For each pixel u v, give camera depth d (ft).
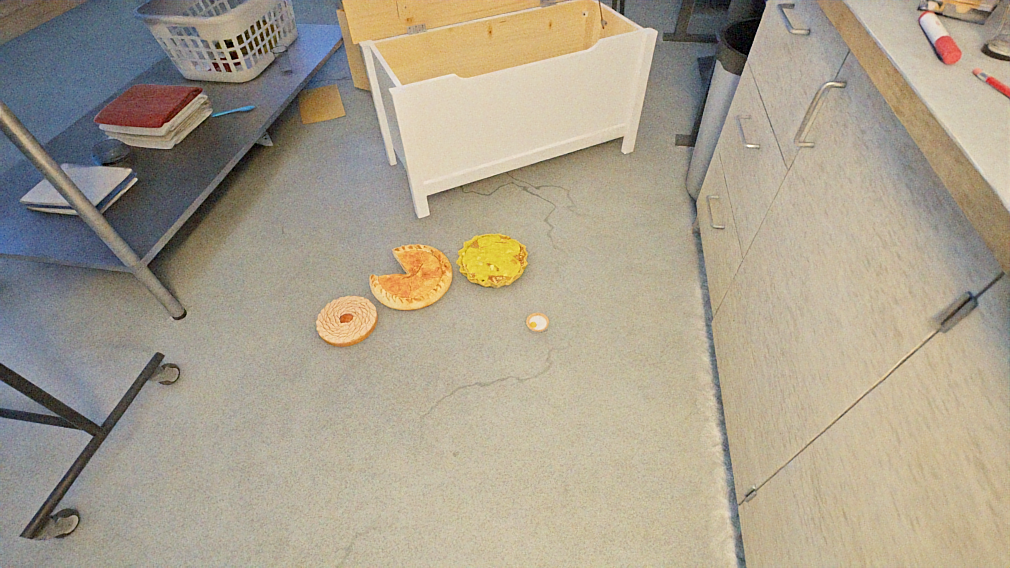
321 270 5.340
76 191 3.743
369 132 7.157
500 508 3.674
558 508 3.665
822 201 2.631
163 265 5.443
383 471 3.876
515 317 4.858
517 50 6.310
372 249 5.539
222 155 5.438
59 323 4.932
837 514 2.204
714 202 4.643
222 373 4.504
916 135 1.824
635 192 6.111
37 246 4.522
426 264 5.205
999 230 1.428
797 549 2.510
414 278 5.088
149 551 3.531
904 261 1.941
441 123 5.202
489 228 5.730
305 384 4.409
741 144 4.045
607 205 5.957
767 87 3.601
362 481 3.828
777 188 3.233
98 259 4.391
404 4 5.351
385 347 4.655
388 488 3.788
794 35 3.221
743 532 3.194
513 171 6.454
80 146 5.621
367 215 5.930
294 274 5.309
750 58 4.048
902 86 1.934
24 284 5.297
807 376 2.593
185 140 5.657
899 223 1.995
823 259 2.557
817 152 2.743
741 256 3.769
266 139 7.087
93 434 3.718
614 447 3.964
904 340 1.894
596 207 5.937
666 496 3.705
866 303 2.156
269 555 3.497
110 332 4.843
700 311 4.858
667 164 6.483
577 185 6.229
